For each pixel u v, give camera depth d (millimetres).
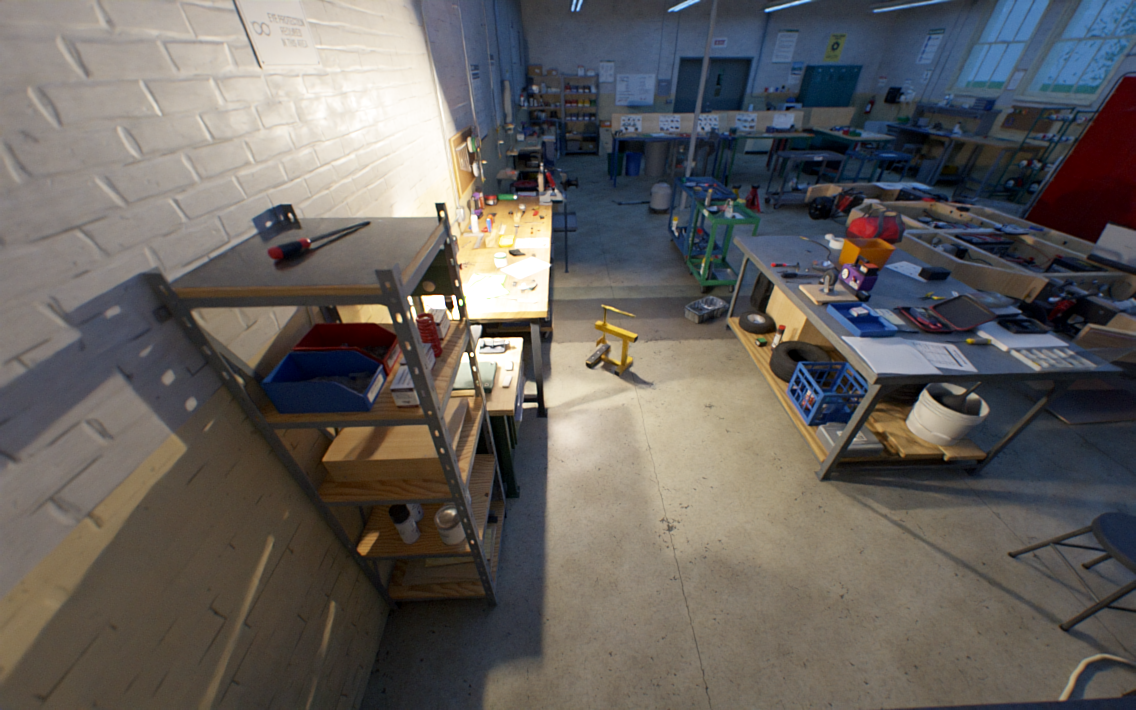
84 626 672
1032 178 6369
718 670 1625
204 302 817
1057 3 6428
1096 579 1911
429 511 1639
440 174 2715
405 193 2098
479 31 4186
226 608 949
